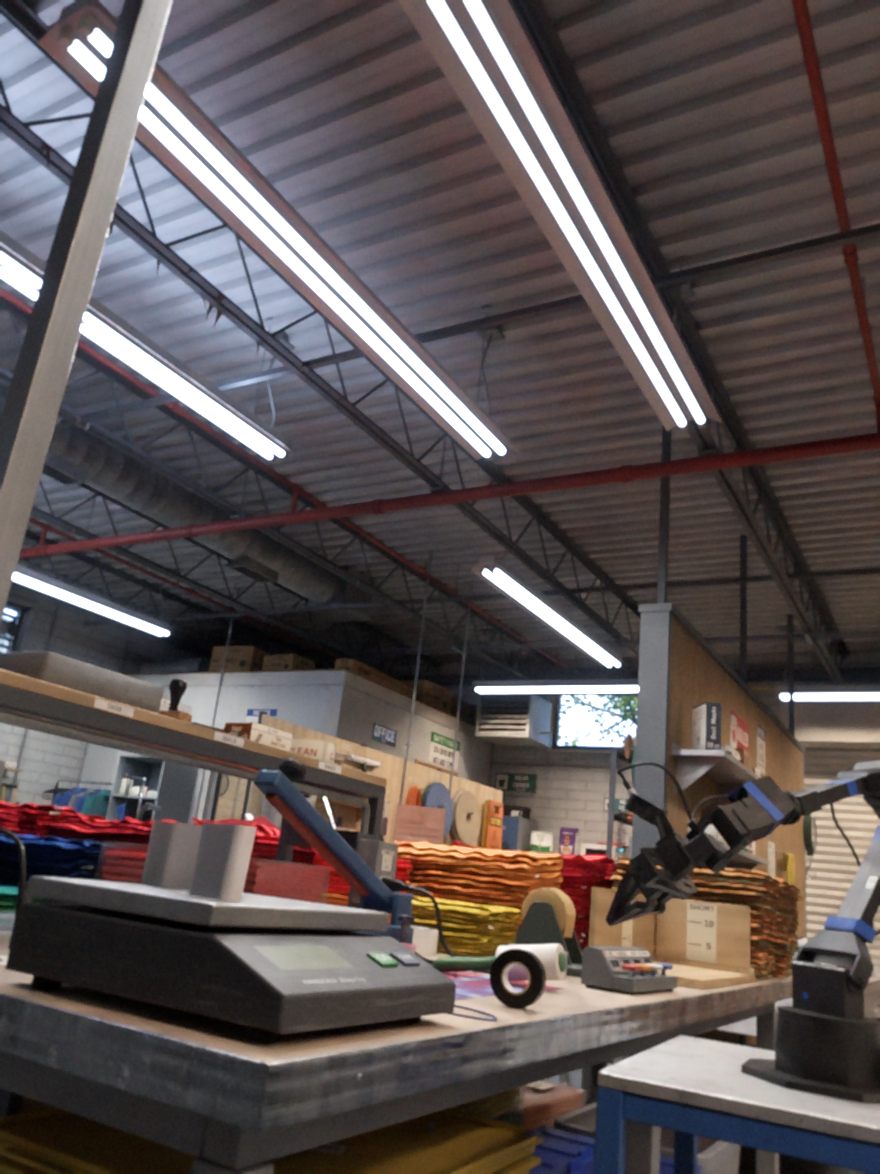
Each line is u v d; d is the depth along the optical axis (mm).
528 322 4230
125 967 800
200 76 3124
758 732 5889
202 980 757
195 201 3727
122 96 1365
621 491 5808
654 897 1190
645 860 1158
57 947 847
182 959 774
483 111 2355
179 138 2581
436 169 3366
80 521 7542
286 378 4962
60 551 6693
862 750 8258
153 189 3660
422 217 3668
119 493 5911
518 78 2224
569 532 6570
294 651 10961
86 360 4913
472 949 1866
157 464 5248
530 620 8760
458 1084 1026
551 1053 1058
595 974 1509
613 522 6293
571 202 2649
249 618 8806
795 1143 952
